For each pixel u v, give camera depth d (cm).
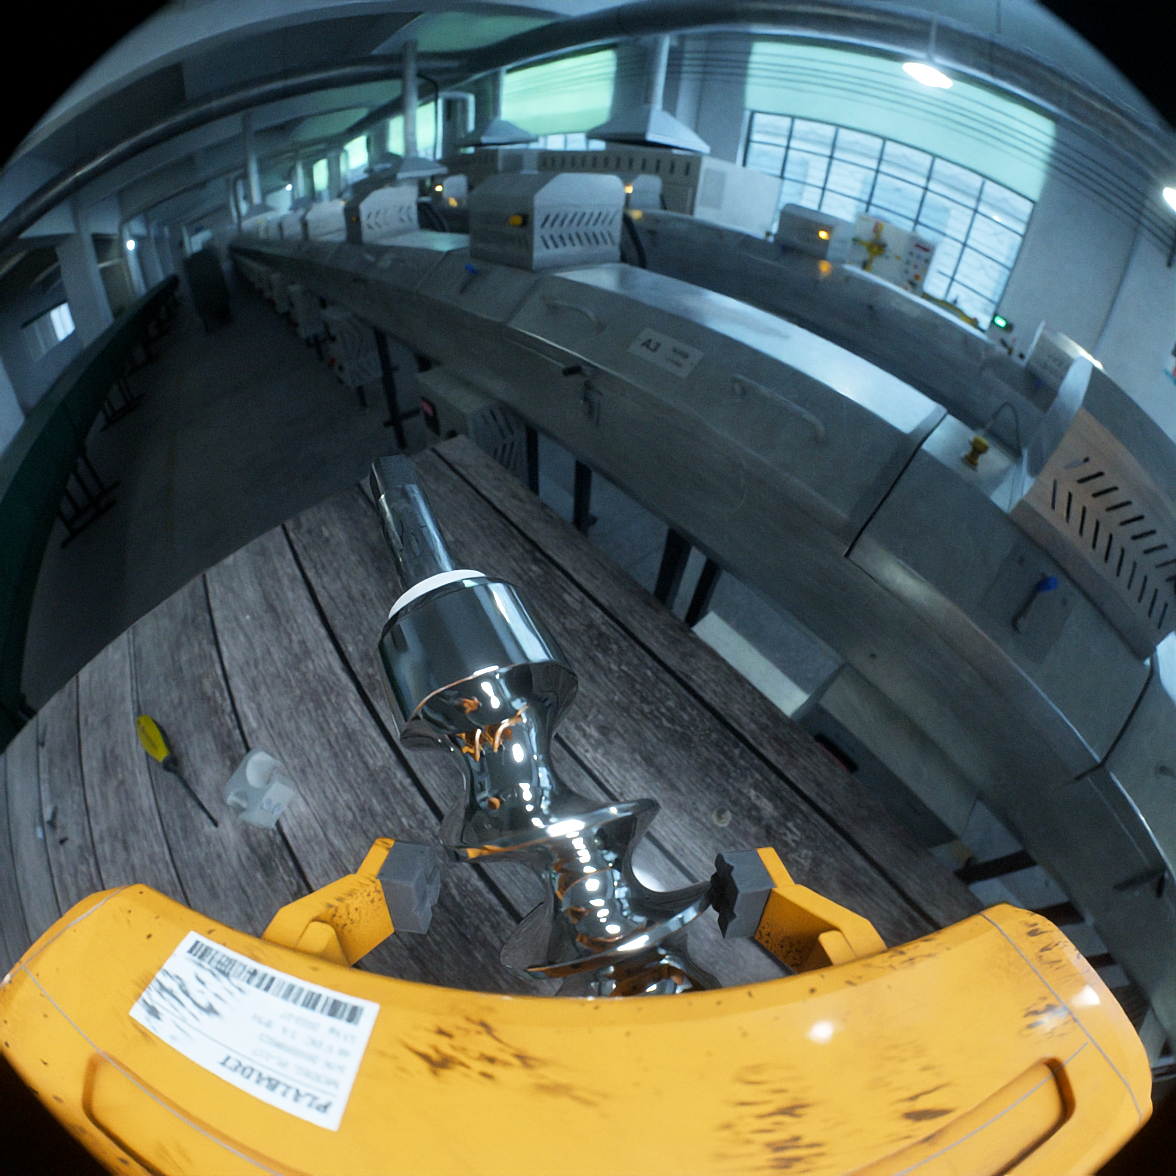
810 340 61.4
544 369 75.7
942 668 45.7
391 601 55.5
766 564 61.6
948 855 112.9
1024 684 36.6
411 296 98.3
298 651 49.7
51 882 20.8
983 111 113.1
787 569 59.0
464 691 9.8
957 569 41.3
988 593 39.2
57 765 31.4
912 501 44.3
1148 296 96.4
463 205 264.5
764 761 46.5
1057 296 188.3
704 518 66.5
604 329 65.7
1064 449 28.9
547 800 9.8
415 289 94.8
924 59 57.9
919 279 223.0
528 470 120.3
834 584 53.9
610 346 64.7
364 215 114.9
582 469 136.8
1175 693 24.3
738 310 66.5
